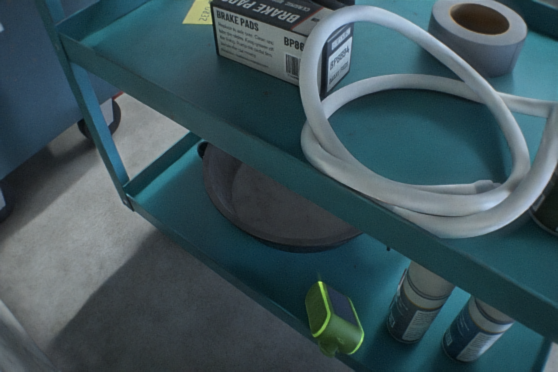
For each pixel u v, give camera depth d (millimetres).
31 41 792
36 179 1064
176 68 543
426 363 636
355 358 608
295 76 501
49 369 666
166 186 868
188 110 447
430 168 430
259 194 845
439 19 520
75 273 893
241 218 811
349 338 572
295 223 802
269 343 798
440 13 530
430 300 540
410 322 602
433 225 349
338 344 573
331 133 410
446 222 345
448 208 339
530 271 354
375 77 496
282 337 805
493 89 460
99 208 1002
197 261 911
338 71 498
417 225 340
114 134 1159
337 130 466
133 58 561
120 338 804
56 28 532
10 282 878
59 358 775
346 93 480
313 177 383
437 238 332
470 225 335
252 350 790
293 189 416
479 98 480
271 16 475
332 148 408
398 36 580
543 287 343
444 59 485
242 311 839
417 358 642
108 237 951
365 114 481
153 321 827
